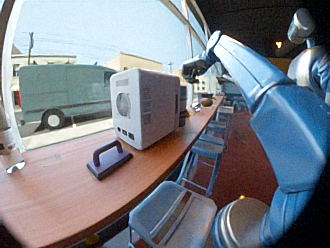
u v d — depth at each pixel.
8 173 0.086
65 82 2.872
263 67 0.081
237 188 0.770
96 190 0.141
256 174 0.834
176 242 0.156
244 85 0.114
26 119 1.938
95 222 0.081
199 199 0.317
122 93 0.317
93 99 3.753
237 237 0.202
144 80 0.242
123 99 0.295
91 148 0.285
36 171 0.136
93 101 3.757
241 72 0.125
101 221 0.087
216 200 0.723
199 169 1.292
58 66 2.593
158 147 0.304
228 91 6.605
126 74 0.267
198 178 1.121
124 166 0.218
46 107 2.456
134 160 0.242
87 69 3.406
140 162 0.235
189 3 1.579
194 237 0.161
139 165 0.223
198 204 0.294
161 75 0.293
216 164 0.636
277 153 0.051
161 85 0.296
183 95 0.436
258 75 0.089
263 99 0.073
